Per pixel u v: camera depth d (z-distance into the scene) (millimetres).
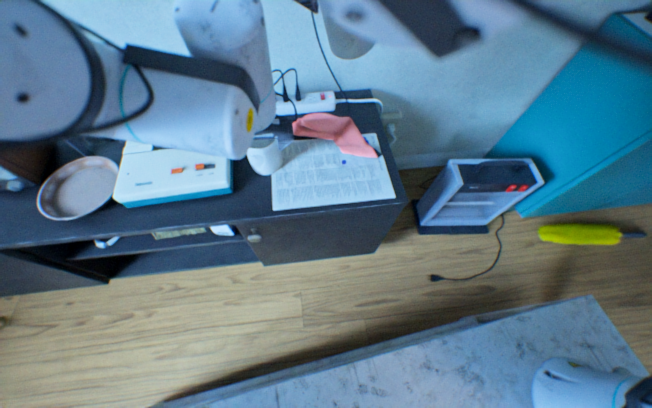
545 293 1012
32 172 630
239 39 273
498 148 1166
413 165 1287
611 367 465
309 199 627
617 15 706
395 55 781
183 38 280
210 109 265
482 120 1079
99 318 970
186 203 623
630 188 939
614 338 487
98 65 209
